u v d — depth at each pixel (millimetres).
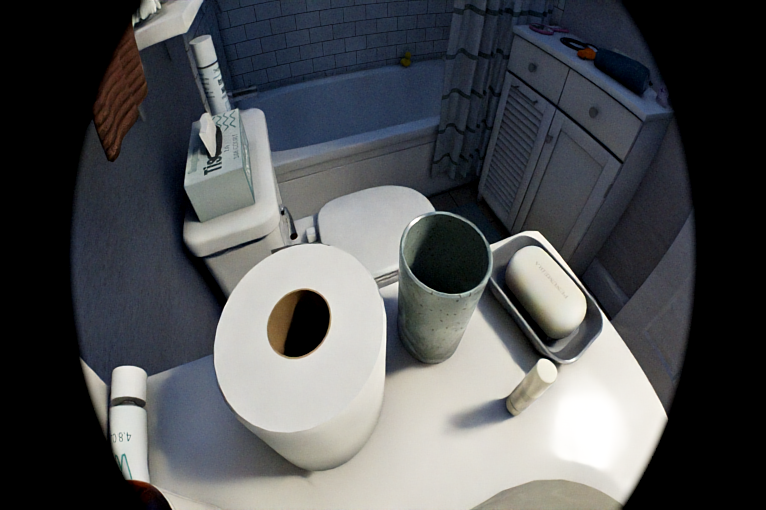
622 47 976
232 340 168
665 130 872
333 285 191
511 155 1389
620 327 1113
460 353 271
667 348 900
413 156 1562
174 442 218
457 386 253
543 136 1171
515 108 1296
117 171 357
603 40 1051
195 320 536
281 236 654
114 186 345
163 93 574
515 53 1197
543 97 1127
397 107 2066
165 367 390
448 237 245
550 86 1072
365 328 174
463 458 220
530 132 1241
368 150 1432
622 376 253
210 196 524
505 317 293
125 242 353
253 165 655
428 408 243
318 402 149
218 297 701
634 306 1033
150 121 491
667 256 863
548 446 222
